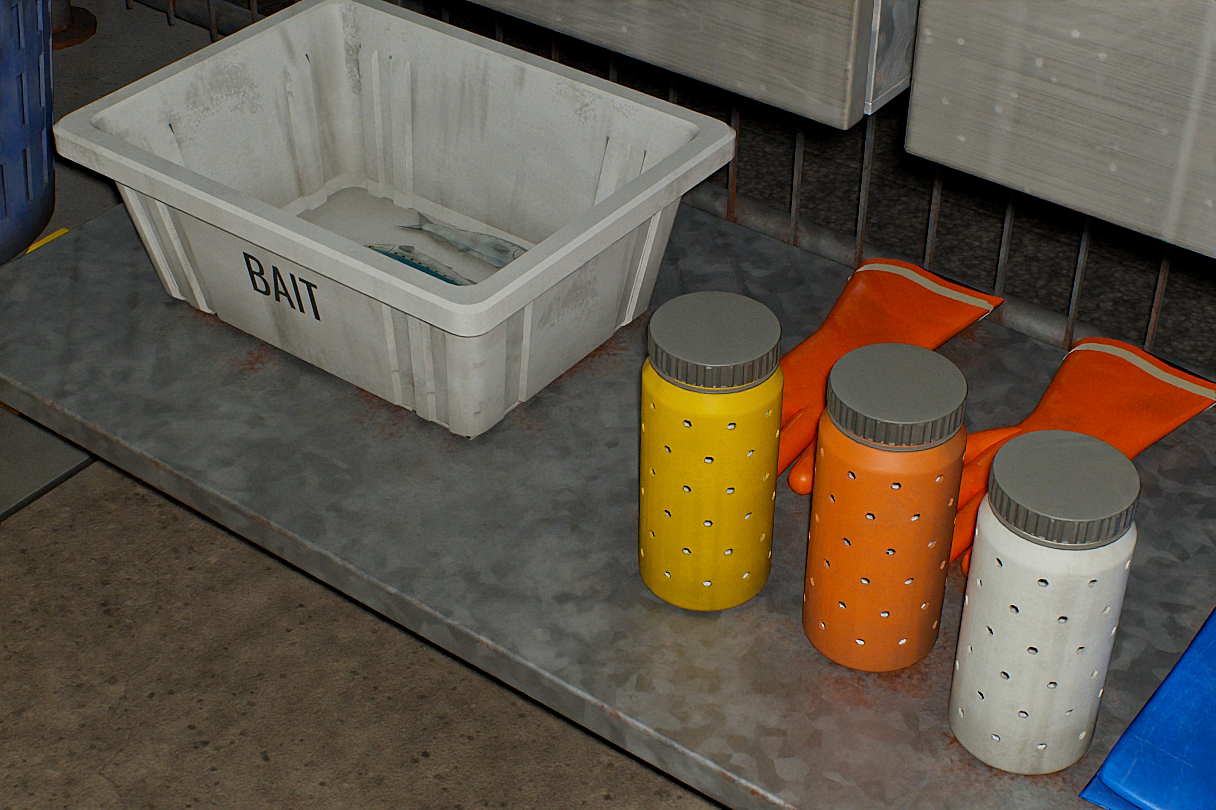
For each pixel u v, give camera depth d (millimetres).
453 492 1459
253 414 1535
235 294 1584
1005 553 1142
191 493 1478
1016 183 881
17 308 1653
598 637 1335
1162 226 846
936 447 1205
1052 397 1522
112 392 1558
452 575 1385
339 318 1504
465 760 1554
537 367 1525
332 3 1748
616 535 1421
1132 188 846
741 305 1283
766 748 1253
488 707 1601
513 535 1420
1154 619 1352
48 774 1540
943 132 892
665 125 1582
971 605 1193
